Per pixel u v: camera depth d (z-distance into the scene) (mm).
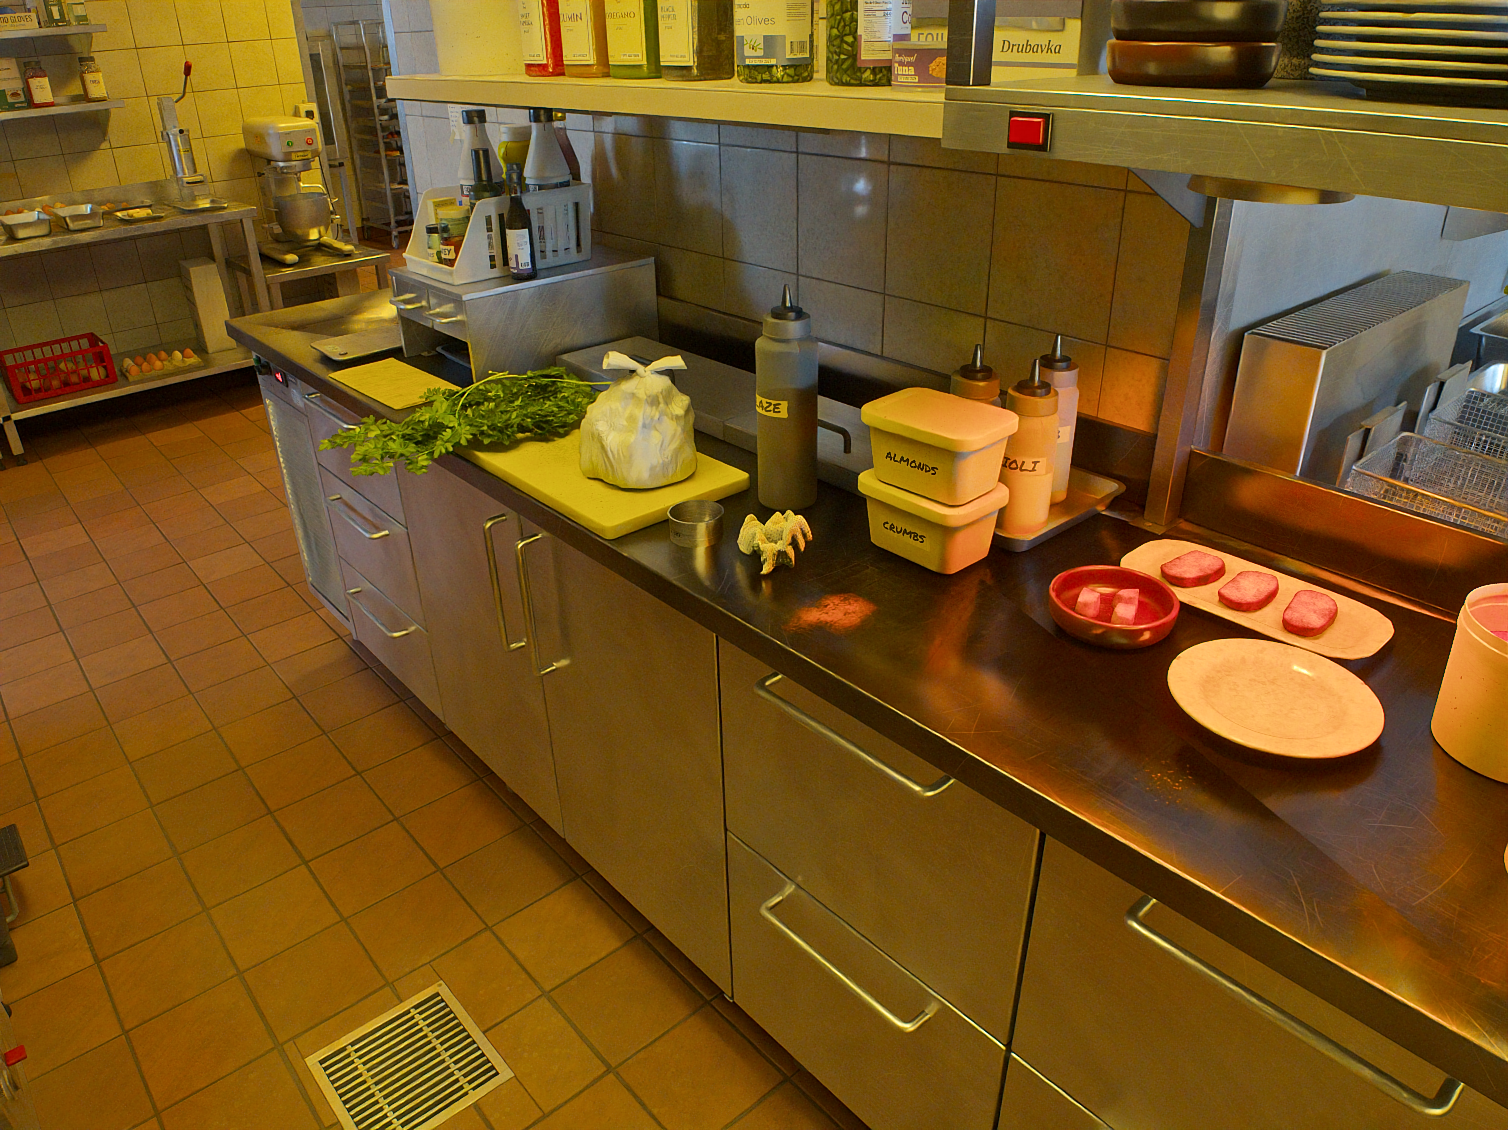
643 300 2097
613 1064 1712
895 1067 1327
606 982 1862
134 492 3893
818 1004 1425
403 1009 1813
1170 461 1322
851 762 1183
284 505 3751
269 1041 1754
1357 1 690
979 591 1226
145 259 4797
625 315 2081
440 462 1699
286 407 2445
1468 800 880
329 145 7222
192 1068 1705
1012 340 1521
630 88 1271
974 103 841
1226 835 855
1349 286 1545
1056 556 1299
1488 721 887
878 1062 1355
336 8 7621
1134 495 1426
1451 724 926
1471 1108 731
